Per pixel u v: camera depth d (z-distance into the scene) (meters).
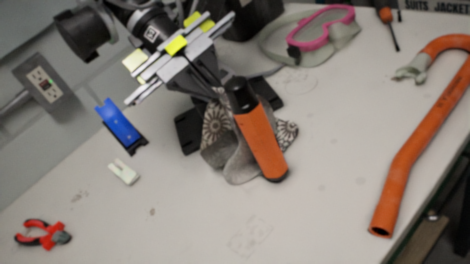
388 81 0.560
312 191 0.462
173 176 0.597
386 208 0.374
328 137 0.523
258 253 0.425
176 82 0.452
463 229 0.976
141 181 0.622
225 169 0.521
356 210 0.416
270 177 0.484
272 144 0.445
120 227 0.555
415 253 0.961
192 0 0.553
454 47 0.548
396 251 0.507
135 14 0.452
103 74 0.802
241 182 0.521
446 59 0.543
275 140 0.448
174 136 0.685
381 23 0.694
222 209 0.501
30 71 0.663
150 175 0.624
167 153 0.653
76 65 0.756
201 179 0.564
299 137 0.547
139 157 0.679
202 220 0.500
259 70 0.743
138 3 0.454
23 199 0.738
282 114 0.605
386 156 0.455
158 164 0.639
